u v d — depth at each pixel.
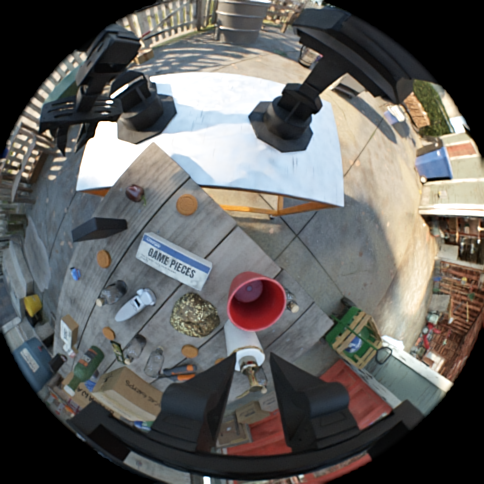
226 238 0.339
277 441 0.851
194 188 0.317
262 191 0.414
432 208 1.289
